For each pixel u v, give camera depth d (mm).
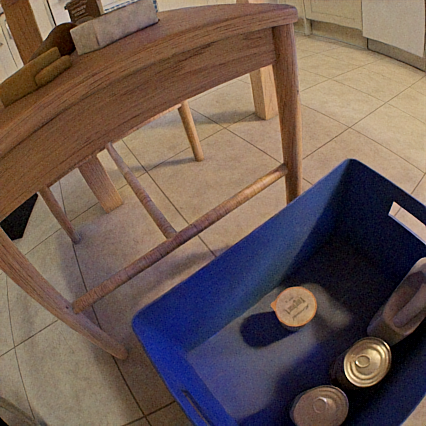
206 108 1037
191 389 287
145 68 211
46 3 891
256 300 472
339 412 238
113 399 394
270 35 261
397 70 1095
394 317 304
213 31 208
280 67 292
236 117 945
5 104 213
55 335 503
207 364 417
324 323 424
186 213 681
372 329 360
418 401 147
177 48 202
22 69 181
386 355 270
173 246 364
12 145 166
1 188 182
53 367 445
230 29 215
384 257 429
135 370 435
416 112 806
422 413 245
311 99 953
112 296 557
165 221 392
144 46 187
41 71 190
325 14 1389
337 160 703
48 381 419
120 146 980
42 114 169
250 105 989
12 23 310
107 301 550
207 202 692
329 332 410
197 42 208
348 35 1417
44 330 514
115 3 1121
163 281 563
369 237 444
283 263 446
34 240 736
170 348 368
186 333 387
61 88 169
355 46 1410
